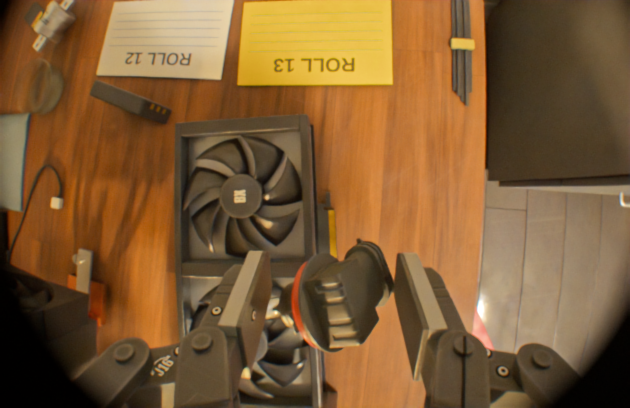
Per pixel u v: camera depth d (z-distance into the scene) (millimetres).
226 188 200
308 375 190
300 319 89
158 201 243
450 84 237
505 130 796
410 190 228
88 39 270
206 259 203
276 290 194
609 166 426
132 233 241
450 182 227
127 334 229
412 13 247
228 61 254
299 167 209
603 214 893
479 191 224
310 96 244
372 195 230
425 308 82
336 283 88
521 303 880
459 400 55
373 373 212
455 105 234
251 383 182
